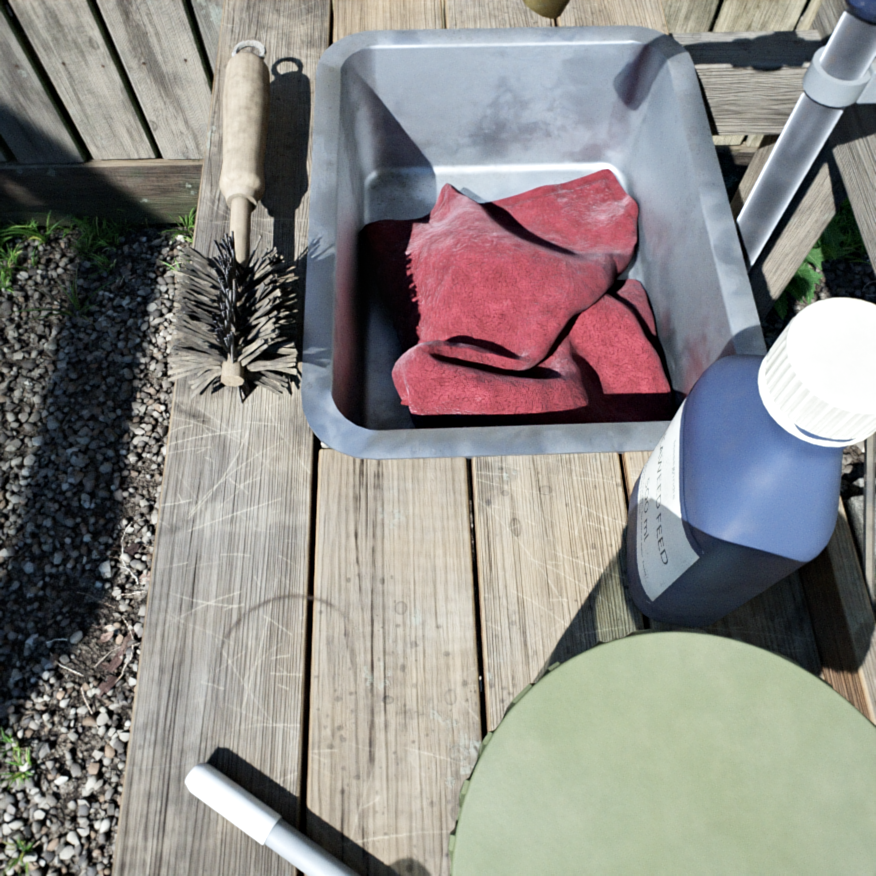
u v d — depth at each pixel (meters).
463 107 0.597
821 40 0.601
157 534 0.395
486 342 0.514
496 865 0.177
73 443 1.251
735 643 0.199
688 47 0.597
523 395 0.458
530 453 0.413
